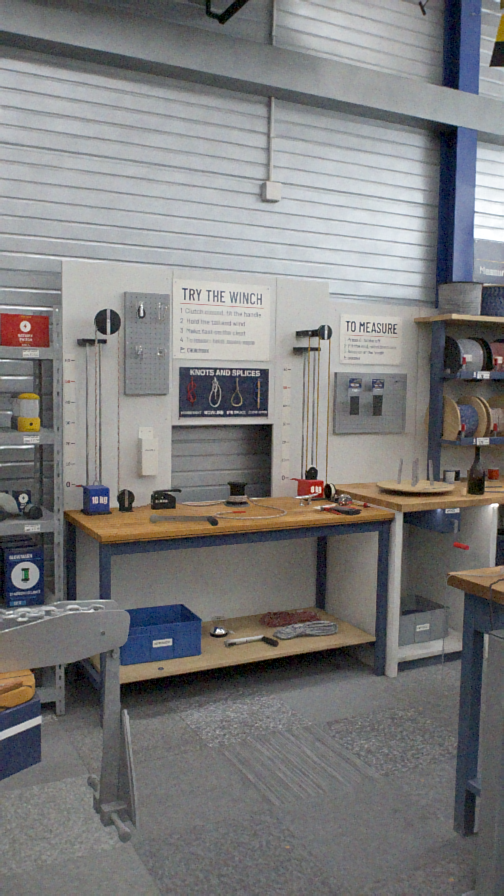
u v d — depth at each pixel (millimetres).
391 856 2436
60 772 2927
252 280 4116
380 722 3408
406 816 2665
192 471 4294
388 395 4577
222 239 4254
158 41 3819
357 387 4411
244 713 3481
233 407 4122
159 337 3876
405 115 4545
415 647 4135
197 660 3580
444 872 2357
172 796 2773
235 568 4221
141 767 2978
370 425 4537
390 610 3916
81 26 3644
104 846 2465
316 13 4389
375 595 4027
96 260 3950
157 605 4032
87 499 3663
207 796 2777
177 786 2843
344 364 4455
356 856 2434
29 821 2596
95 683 3386
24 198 3759
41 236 3814
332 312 4388
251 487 4466
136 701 3591
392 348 4591
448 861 2412
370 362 4528
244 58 4034
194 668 3496
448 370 4530
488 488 4426
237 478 4420
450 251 4920
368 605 4085
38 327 3283
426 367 4727
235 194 4261
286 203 4408
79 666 3630
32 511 3337
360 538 4135
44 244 3821
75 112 3831
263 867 2372
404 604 4511
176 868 2360
